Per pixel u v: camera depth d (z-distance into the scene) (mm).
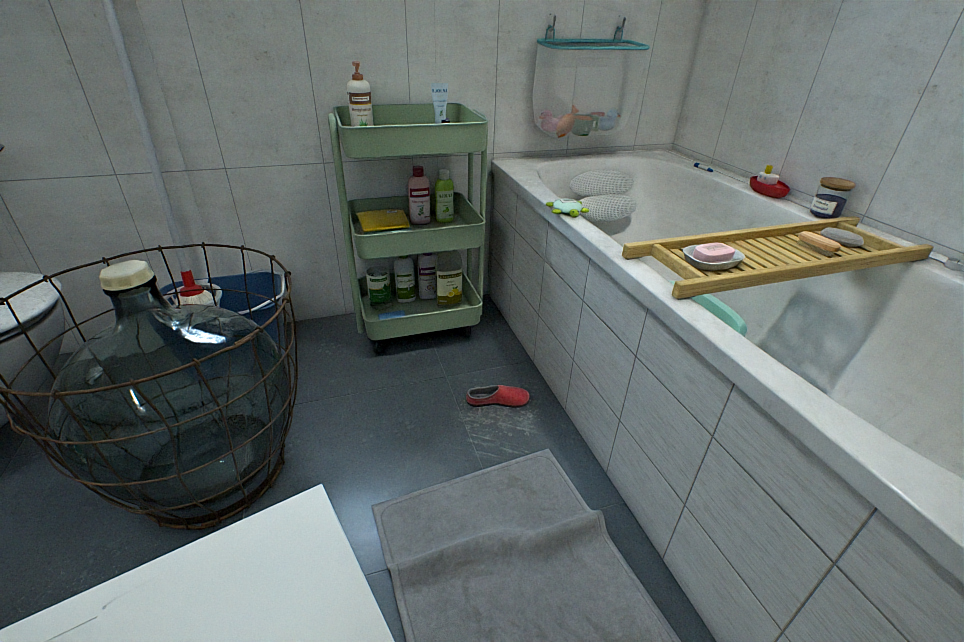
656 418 1039
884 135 1237
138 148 1422
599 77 1738
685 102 1880
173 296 1584
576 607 995
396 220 1552
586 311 1269
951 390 1054
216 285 1560
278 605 481
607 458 1275
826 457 653
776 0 1463
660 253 1061
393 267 1882
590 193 1735
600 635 951
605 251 1120
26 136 1328
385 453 1334
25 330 1099
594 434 1327
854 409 1231
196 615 471
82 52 1273
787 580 764
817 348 1328
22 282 1186
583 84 1734
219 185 1540
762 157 1588
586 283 1247
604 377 1228
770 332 1457
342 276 1835
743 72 1610
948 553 530
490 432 1410
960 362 1039
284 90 1459
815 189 1432
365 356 1698
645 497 1126
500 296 1937
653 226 1843
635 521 1176
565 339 1416
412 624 958
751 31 1559
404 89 1560
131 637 453
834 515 670
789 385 730
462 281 1911
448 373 1631
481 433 1406
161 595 486
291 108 1490
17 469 1256
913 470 599
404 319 1618
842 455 631
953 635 549
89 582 1019
